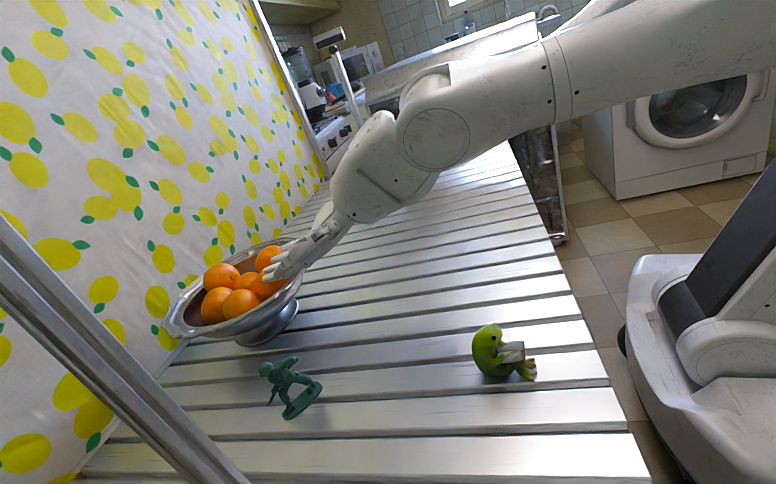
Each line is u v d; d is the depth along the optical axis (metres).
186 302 0.575
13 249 0.175
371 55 2.768
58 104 0.509
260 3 1.829
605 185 1.924
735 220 0.607
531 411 0.321
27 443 0.406
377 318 0.512
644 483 0.255
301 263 0.480
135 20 0.660
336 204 0.441
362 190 0.409
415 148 0.352
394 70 1.523
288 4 2.084
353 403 0.394
